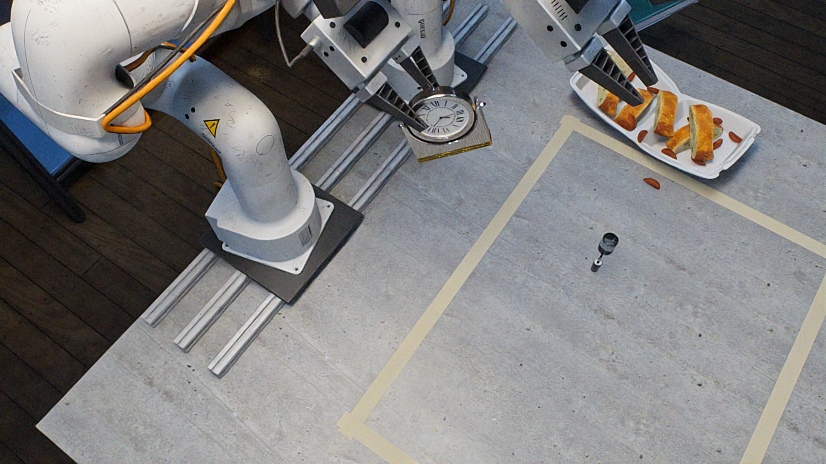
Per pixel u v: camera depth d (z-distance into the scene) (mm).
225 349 887
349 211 986
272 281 930
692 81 1143
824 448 838
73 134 543
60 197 1818
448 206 1020
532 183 1040
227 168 778
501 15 1226
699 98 1124
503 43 1183
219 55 2254
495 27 1210
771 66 2212
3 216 1941
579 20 545
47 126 552
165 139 2077
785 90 2160
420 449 840
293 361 899
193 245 1889
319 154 1071
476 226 1002
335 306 939
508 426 854
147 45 543
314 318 930
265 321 919
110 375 891
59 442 848
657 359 897
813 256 973
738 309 932
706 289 948
